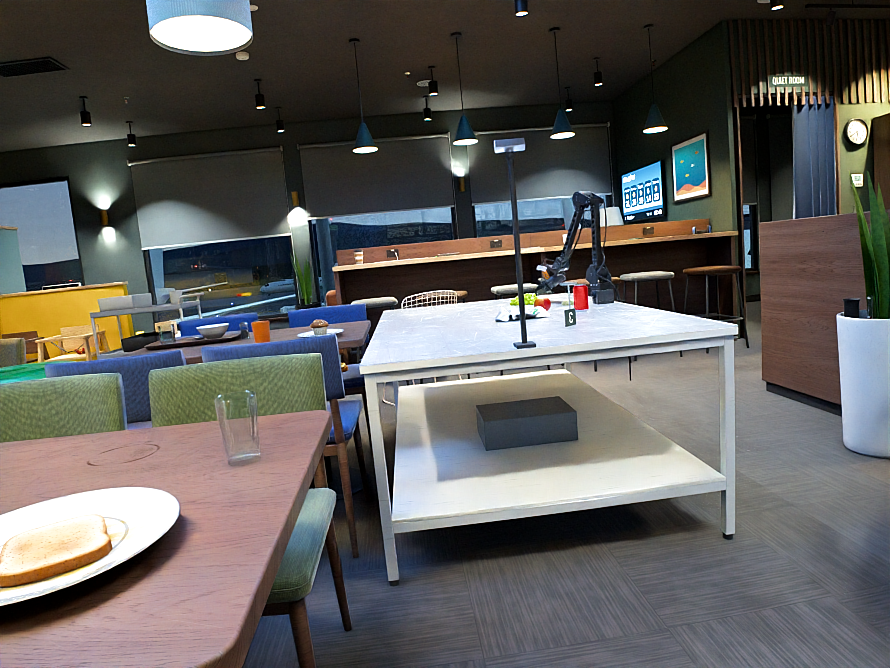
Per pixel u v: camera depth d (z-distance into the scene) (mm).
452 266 5249
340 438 1902
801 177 5143
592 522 2020
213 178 7046
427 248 5206
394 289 5225
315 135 7114
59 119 5817
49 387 1417
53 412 1413
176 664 398
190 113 6205
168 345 2455
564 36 4995
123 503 674
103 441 1025
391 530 1707
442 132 7256
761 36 4887
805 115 5008
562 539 1922
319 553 1127
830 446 2465
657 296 4992
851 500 1954
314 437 941
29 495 769
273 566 556
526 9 3777
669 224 5393
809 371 3017
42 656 413
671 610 1480
